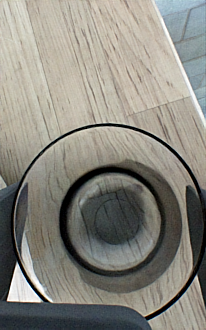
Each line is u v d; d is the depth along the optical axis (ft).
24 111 0.674
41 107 0.673
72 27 0.721
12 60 0.713
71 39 0.712
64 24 0.726
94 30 0.713
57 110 0.667
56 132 0.653
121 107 0.653
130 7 0.720
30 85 0.690
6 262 0.321
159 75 0.665
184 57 1.785
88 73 0.684
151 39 0.691
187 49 1.705
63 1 0.744
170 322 0.534
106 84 0.672
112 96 0.662
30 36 0.726
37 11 0.744
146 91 0.657
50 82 0.687
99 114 0.654
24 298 0.435
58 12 0.737
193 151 0.612
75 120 0.656
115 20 0.714
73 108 0.664
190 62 1.867
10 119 0.672
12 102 0.683
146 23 0.703
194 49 1.728
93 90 0.671
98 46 0.700
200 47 1.726
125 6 0.722
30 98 0.681
